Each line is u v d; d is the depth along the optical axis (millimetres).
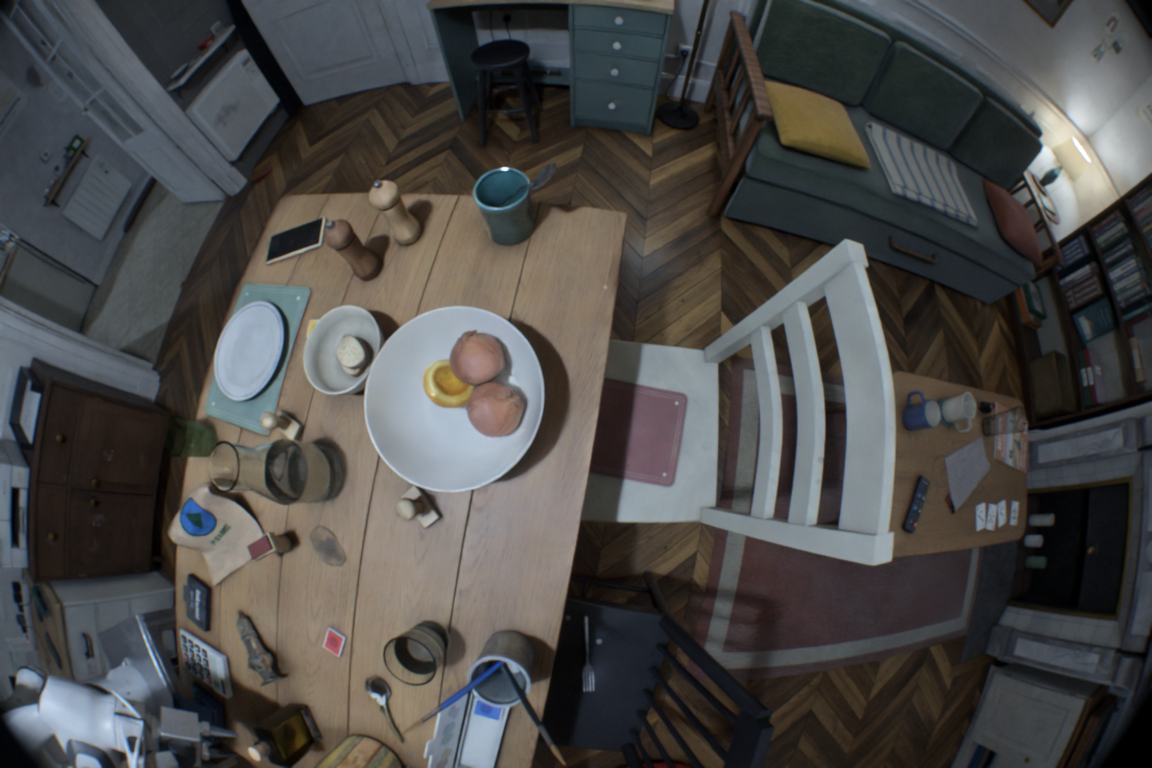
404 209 584
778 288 1439
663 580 1134
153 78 832
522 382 531
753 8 1057
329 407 563
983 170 1118
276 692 402
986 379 1295
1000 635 812
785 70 1175
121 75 664
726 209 1448
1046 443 937
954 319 1396
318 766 281
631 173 1615
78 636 394
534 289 616
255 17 1176
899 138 1120
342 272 637
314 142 1785
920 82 944
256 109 1533
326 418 557
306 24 1346
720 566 1135
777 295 584
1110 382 689
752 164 1175
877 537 307
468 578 487
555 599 478
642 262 1475
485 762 384
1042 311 1194
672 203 1562
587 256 633
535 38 1579
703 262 1474
